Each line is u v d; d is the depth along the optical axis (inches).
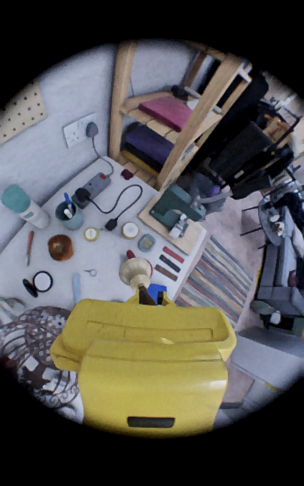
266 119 23.93
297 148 23.24
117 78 10.54
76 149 16.34
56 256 14.99
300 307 42.67
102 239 18.63
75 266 16.47
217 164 37.79
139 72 12.89
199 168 62.65
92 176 20.54
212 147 45.57
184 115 16.37
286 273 53.60
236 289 60.23
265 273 64.02
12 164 9.26
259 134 24.06
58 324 10.59
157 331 4.97
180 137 14.32
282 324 54.94
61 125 11.36
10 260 13.39
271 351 33.81
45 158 12.74
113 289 17.35
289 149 25.15
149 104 14.63
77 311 5.26
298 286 52.68
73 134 13.55
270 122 23.19
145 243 20.29
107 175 20.64
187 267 21.81
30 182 12.91
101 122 16.29
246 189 10.14
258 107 29.42
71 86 8.44
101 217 19.37
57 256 15.03
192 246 22.16
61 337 4.21
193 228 23.19
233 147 30.72
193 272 54.75
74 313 5.11
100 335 4.32
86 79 8.93
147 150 21.89
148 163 24.11
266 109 28.49
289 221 69.65
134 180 22.93
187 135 13.66
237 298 59.12
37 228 15.78
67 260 16.30
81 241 17.57
